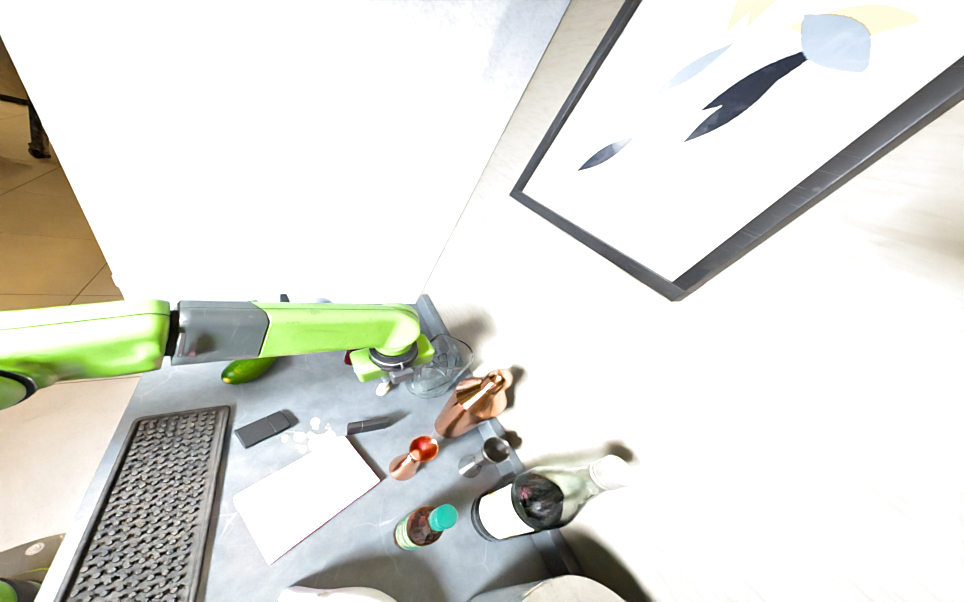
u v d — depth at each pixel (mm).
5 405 169
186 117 408
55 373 176
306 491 390
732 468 270
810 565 229
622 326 363
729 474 272
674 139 312
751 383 262
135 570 296
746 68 264
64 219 1720
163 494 345
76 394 1031
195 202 493
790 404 241
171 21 340
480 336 617
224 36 362
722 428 277
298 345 266
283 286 693
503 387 422
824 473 225
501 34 455
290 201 545
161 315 194
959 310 183
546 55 493
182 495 353
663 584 313
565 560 394
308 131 469
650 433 330
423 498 438
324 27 385
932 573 187
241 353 238
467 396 444
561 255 447
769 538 248
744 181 262
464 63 468
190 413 427
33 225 1606
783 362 246
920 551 190
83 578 279
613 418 367
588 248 408
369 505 409
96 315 180
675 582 304
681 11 310
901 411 199
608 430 372
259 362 491
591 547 384
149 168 438
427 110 503
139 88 372
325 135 481
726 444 274
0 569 673
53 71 339
